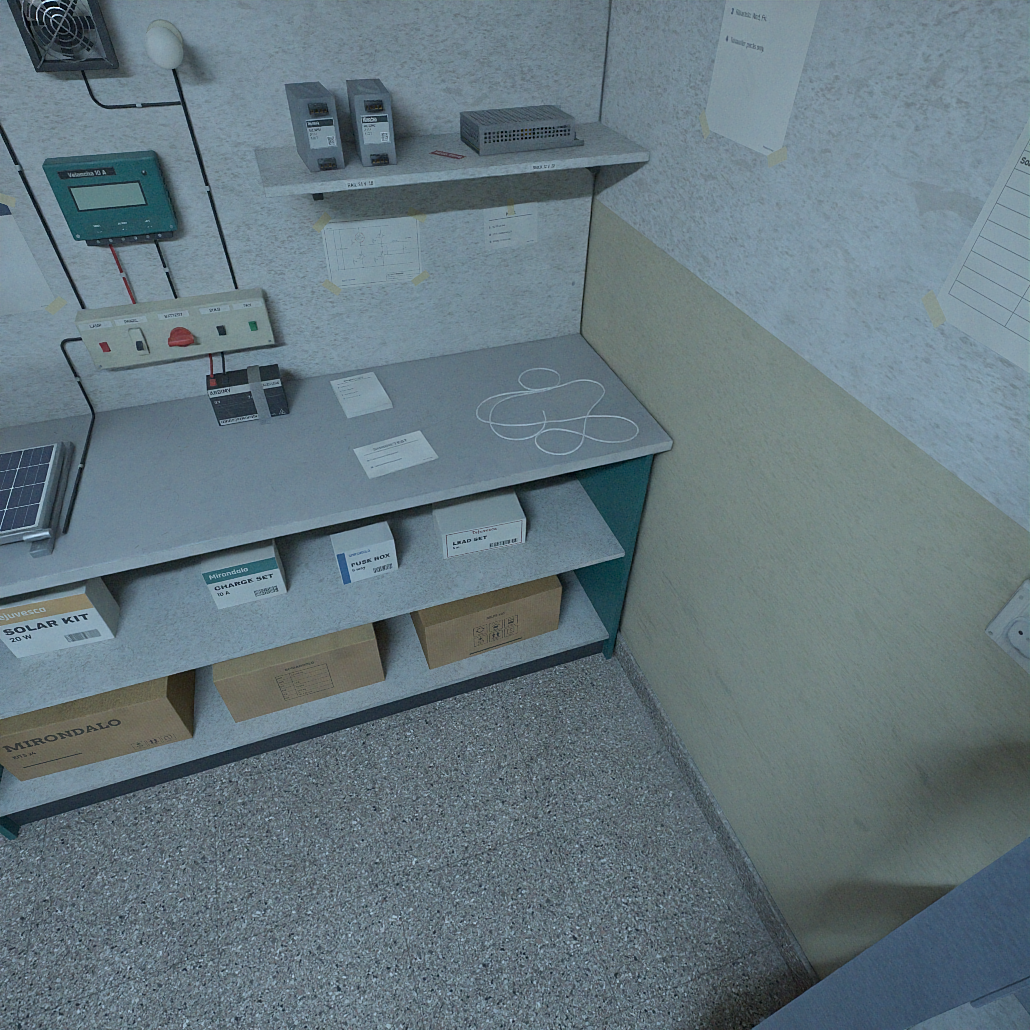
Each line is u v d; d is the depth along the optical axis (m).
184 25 1.096
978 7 0.670
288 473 1.327
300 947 1.470
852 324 0.910
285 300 1.450
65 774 1.629
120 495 1.273
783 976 1.440
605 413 1.492
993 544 0.784
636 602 1.829
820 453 1.024
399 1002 1.399
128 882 1.561
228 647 1.477
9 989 1.408
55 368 1.384
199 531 1.205
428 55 1.238
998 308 0.716
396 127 1.300
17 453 1.306
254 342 1.435
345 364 1.599
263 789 1.726
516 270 1.586
